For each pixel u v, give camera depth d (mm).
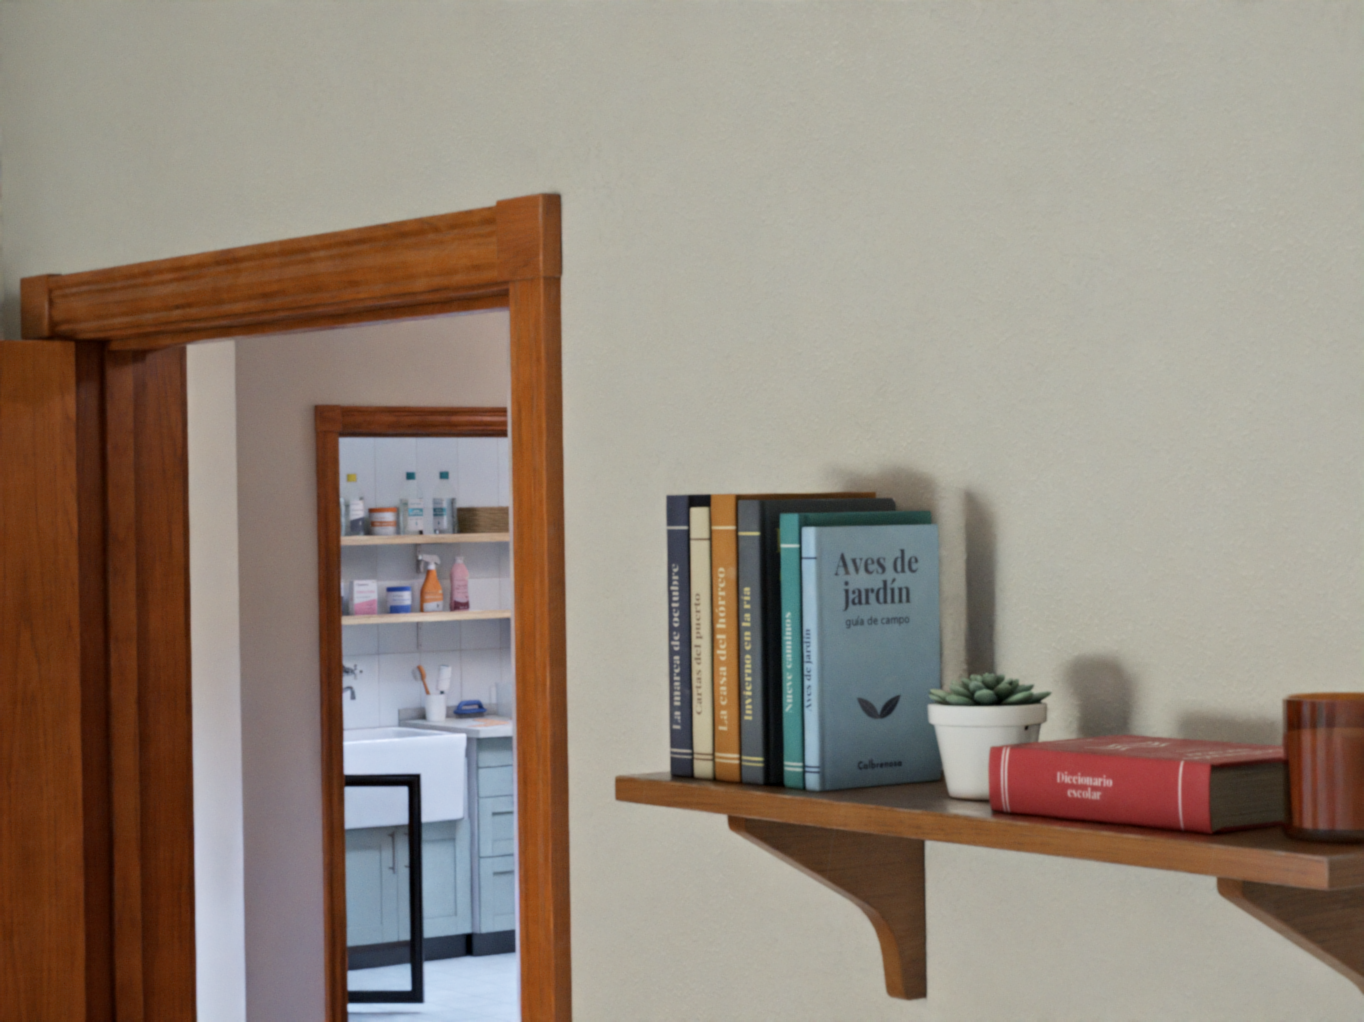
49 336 3591
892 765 2211
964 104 2300
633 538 2661
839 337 2425
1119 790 1920
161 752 3669
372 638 12458
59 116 3605
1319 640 2021
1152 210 2140
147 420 3660
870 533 2199
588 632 2719
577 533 2731
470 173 2868
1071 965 2219
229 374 8485
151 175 3411
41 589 3526
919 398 2347
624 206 2664
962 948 2316
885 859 2326
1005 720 2075
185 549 3696
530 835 2768
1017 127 2252
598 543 2705
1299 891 1872
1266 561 2058
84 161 3552
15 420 3508
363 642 12432
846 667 2186
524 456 2767
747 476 2526
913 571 2223
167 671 3674
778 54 2483
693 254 2582
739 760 2247
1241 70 2070
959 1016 2320
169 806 3675
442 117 2907
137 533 3652
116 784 3621
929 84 2332
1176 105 2120
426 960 12008
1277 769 1907
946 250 2319
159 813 3667
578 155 2721
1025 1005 2260
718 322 2555
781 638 2234
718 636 2260
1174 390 2126
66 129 3590
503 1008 10874
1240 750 1952
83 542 3610
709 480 2569
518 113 2799
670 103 2606
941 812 2018
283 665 8543
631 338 2658
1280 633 2049
